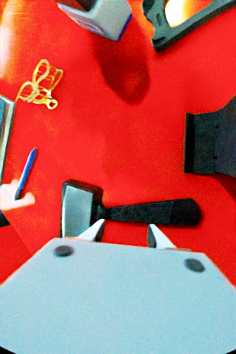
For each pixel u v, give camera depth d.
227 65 0.119
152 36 0.148
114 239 0.193
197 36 0.128
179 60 0.137
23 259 1.270
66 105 0.221
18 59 0.280
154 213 0.154
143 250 0.063
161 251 0.063
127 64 0.164
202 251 0.139
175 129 0.144
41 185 0.272
